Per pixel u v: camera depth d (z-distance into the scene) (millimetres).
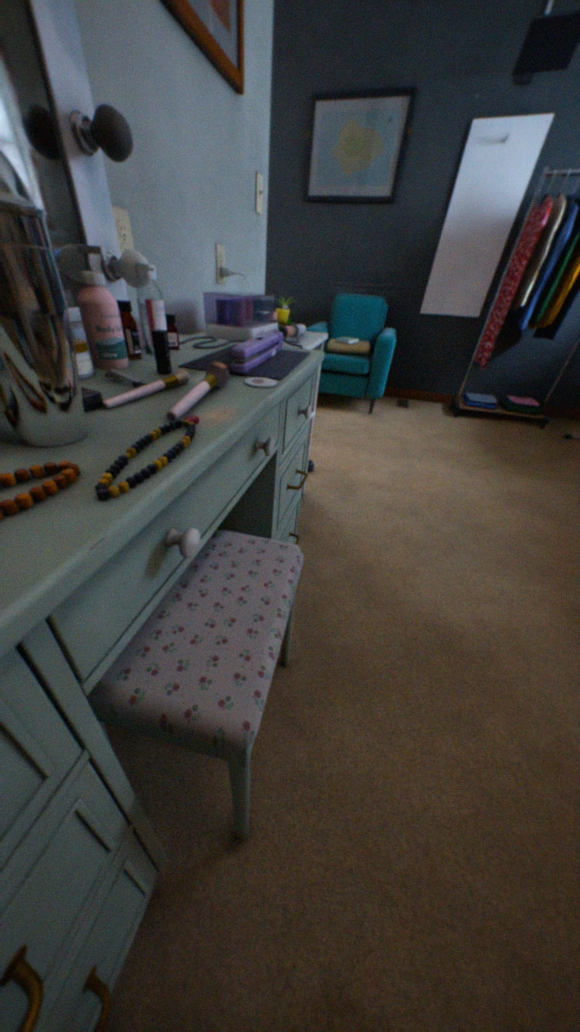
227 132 1120
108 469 283
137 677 464
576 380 2952
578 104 2235
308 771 771
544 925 616
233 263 1334
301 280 3133
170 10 816
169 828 683
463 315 2918
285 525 969
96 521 238
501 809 740
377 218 2763
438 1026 531
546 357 2925
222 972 554
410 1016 535
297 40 2422
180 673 472
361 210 2766
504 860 677
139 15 742
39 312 269
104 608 267
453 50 2260
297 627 1085
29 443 325
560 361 2914
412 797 745
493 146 2399
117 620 287
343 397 3318
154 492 276
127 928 475
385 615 1145
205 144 1026
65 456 315
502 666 1016
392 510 1688
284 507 894
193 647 506
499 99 2305
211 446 357
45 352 284
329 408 3004
